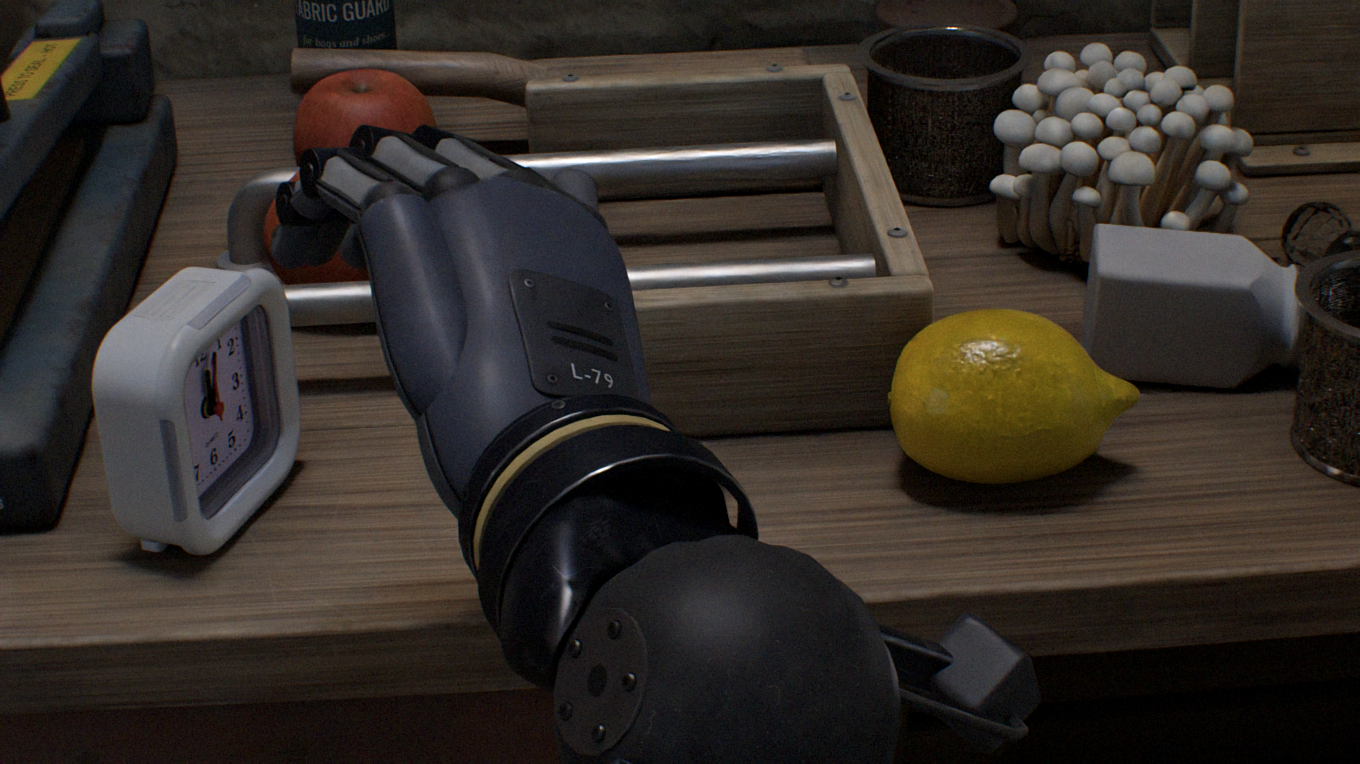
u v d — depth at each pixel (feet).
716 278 2.793
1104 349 2.763
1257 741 3.886
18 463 2.512
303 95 3.776
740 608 1.486
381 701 2.484
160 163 3.355
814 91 3.275
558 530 1.603
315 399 2.826
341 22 3.549
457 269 1.855
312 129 3.211
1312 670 3.823
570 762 1.529
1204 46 3.593
